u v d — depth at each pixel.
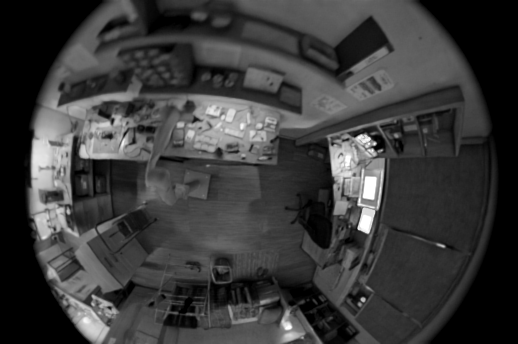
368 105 0.666
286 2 0.166
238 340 1.050
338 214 1.453
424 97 0.287
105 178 1.028
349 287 1.439
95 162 0.941
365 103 0.658
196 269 1.580
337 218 1.468
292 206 2.078
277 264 2.097
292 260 2.199
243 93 0.599
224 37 0.223
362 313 0.961
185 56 0.335
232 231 1.795
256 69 0.489
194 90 0.518
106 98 0.496
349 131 1.012
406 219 0.930
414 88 0.297
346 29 0.213
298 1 0.155
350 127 0.959
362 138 1.025
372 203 1.254
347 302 1.435
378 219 1.391
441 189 0.531
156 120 0.785
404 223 0.946
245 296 1.528
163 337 0.552
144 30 0.118
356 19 0.153
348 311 1.235
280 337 1.144
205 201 1.652
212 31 0.208
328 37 0.281
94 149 0.561
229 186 1.743
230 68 0.557
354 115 0.875
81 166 0.590
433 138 0.496
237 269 1.855
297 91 0.698
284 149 1.960
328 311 1.489
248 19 0.232
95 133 0.545
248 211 1.851
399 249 0.912
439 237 0.451
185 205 1.565
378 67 0.323
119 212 1.198
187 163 1.543
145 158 0.784
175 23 0.156
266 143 1.074
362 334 0.714
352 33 0.206
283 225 2.054
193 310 0.926
